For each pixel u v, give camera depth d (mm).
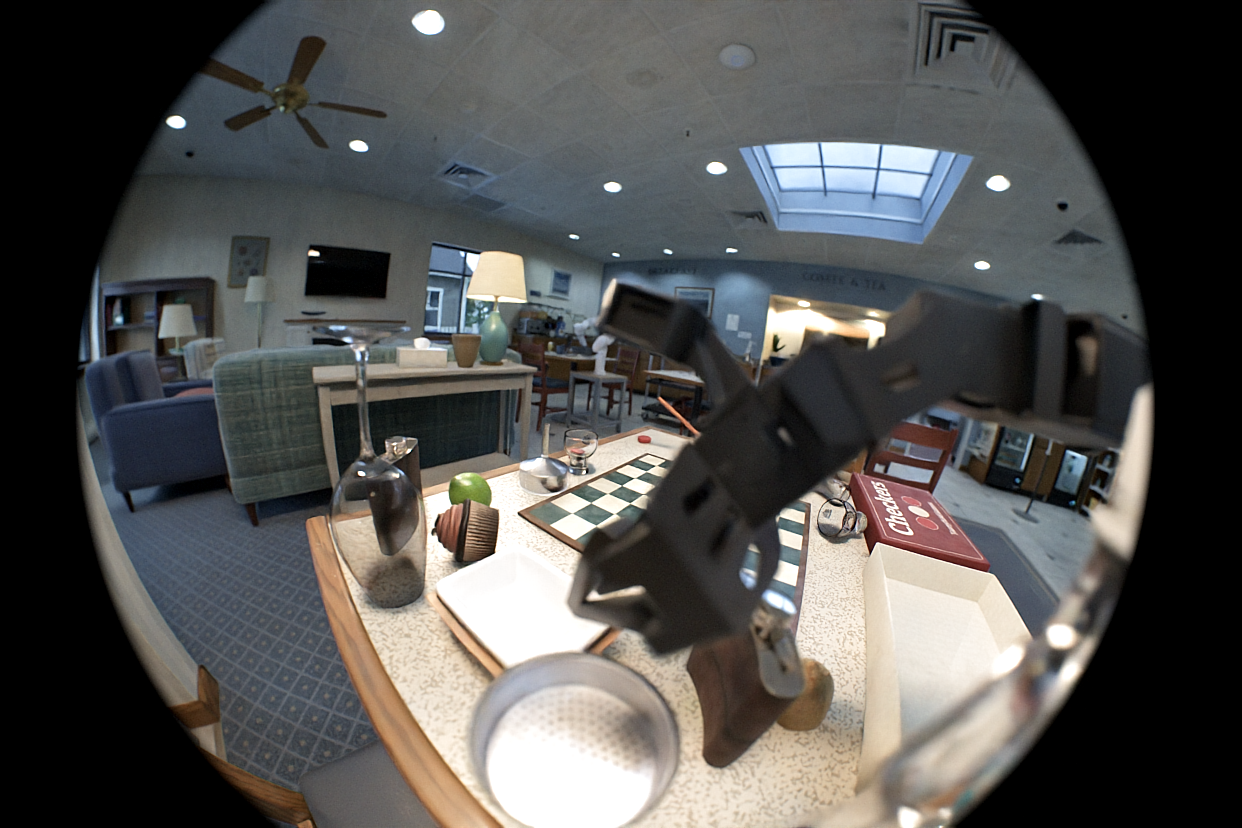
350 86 1060
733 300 5210
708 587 64
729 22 805
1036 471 1974
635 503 440
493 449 2056
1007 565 1038
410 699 130
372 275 3242
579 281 6394
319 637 609
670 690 172
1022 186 792
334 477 961
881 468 3014
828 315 4800
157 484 594
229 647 383
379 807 123
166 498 683
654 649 68
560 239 5253
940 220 1761
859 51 695
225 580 576
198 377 1246
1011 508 1828
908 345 75
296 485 1068
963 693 105
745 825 73
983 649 135
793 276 4511
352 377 956
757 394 114
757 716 97
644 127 1901
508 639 180
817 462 102
